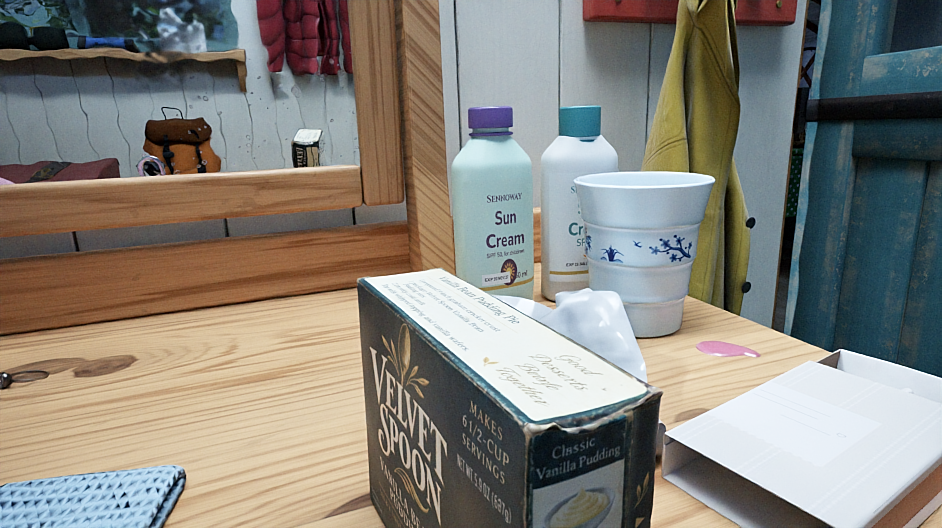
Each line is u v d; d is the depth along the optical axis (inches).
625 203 12.50
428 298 6.43
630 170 23.40
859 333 27.51
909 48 63.60
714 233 19.49
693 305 15.91
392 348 6.18
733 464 7.43
